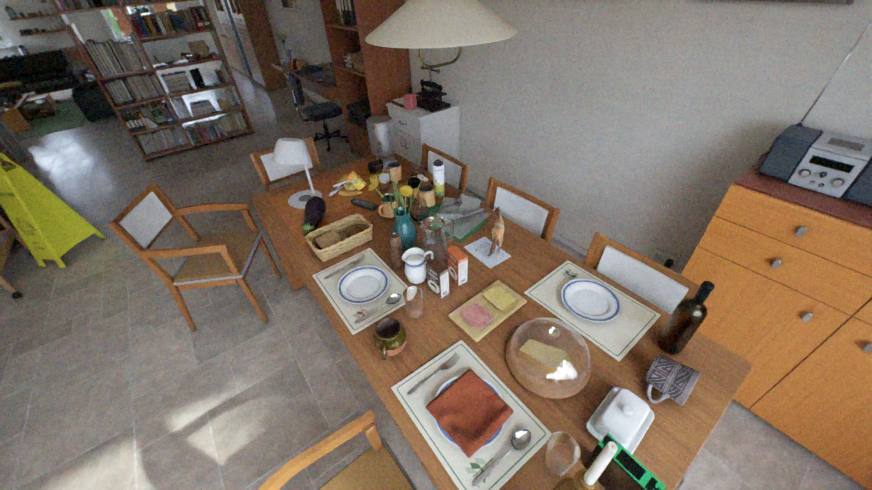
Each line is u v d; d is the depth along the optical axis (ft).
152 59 30.914
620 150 6.719
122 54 12.670
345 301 4.389
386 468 3.747
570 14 6.411
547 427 3.091
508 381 3.455
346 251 5.184
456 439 2.960
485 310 4.088
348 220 5.841
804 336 4.274
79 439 5.576
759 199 4.094
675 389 3.053
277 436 5.494
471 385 3.357
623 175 6.878
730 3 4.621
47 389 6.316
